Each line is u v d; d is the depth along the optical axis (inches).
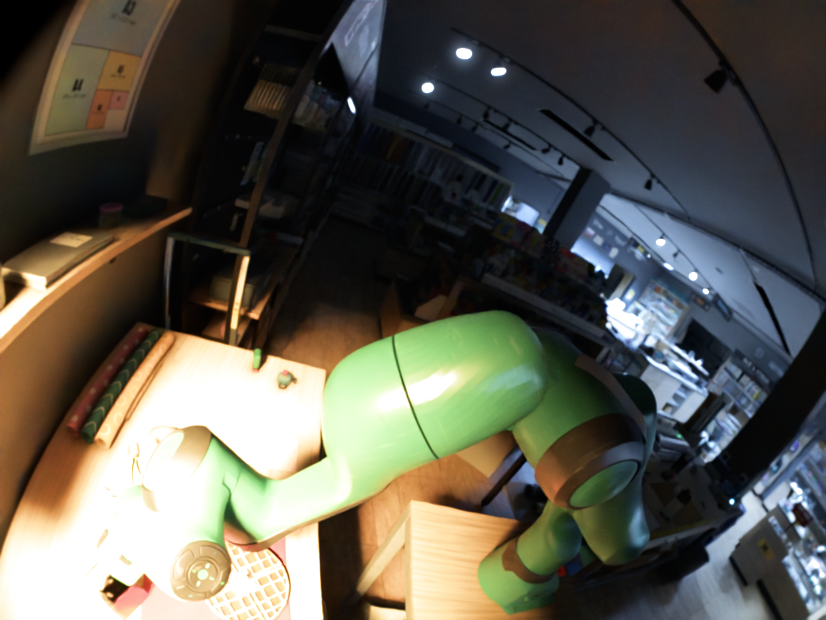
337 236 211.87
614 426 10.05
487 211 175.35
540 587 25.38
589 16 39.81
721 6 16.51
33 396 11.54
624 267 376.68
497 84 111.65
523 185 291.66
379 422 9.18
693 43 30.23
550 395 11.44
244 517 11.61
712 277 220.82
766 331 216.77
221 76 23.22
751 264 124.24
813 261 66.98
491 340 9.56
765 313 175.71
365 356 9.94
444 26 70.22
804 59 13.48
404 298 111.91
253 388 33.80
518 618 25.41
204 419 27.12
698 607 84.12
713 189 88.81
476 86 125.09
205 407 28.14
